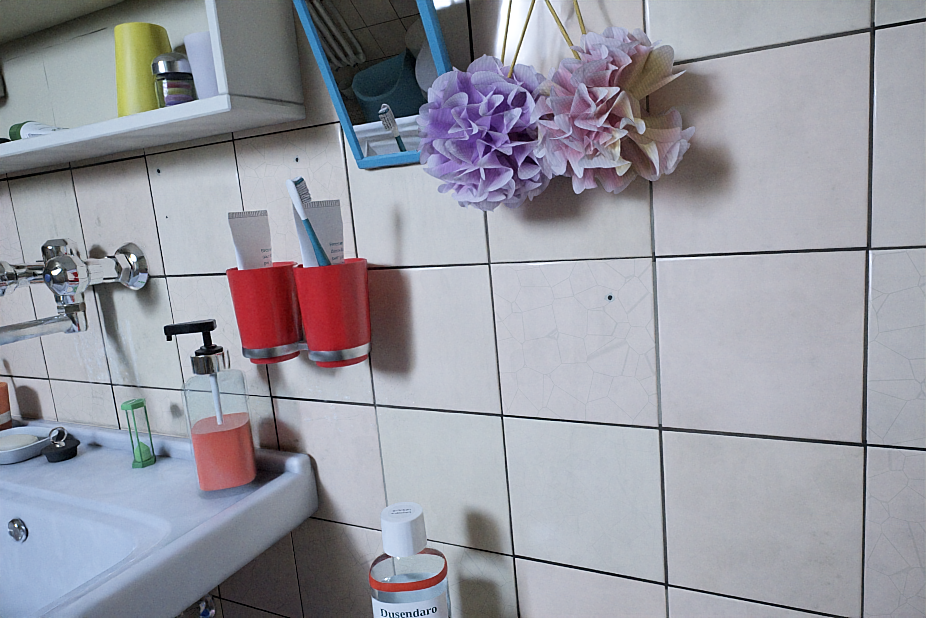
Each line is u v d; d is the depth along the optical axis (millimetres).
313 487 743
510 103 466
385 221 635
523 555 638
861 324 466
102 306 869
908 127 431
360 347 605
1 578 774
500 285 592
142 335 842
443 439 654
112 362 882
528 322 586
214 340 781
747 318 500
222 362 683
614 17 502
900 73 428
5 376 1018
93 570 687
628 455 567
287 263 680
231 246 738
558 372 582
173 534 615
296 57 640
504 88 467
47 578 729
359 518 728
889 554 487
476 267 600
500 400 617
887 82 432
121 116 649
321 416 725
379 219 638
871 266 456
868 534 491
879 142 440
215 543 612
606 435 573
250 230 647
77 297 815
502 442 624
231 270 627
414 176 610
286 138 671
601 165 431
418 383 655
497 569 655
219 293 761
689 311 519
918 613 486
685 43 483
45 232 894
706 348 519
